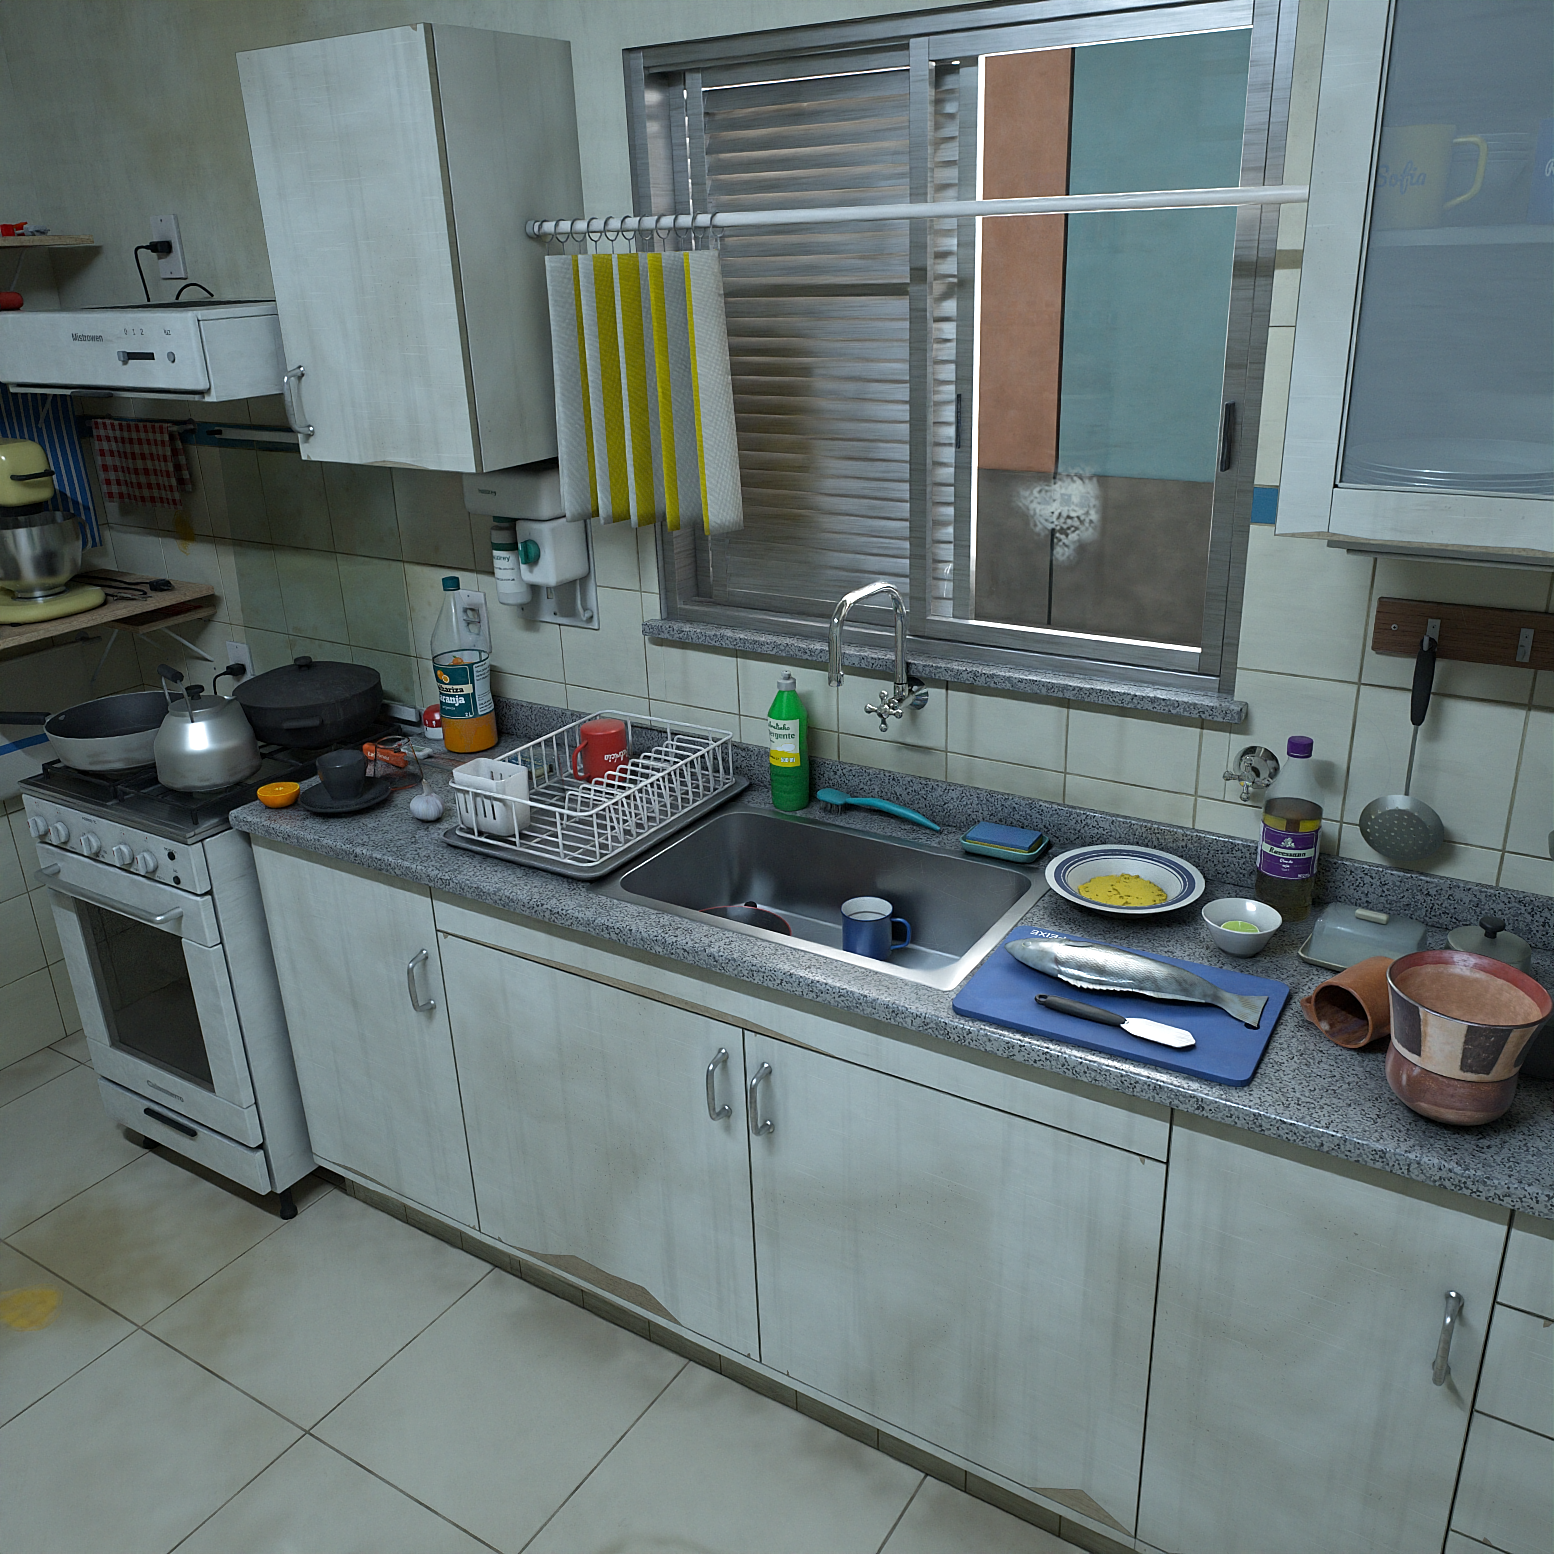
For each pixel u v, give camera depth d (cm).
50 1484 213.0
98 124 277.2
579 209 219.6
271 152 211.3
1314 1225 151.3
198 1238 265.2
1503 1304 142.5
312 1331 241.3
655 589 238.5
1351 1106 147.1
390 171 199.7
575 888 203.5
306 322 219.7
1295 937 181.9
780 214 186.5
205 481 296.7
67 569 278.5
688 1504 205.5
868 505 217.1
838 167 200.2
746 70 202.7
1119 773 202.3
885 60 191.0
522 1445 216.7
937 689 214.4
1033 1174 170.4
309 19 238.2
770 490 226.9
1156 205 160.2
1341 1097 148.6
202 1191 278.5
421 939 223.3
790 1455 213.1
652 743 249.0
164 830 235.3
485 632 264.0
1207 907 180.4
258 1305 247.7
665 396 201.8
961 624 211.1
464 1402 225.2
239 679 313.0
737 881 231.4
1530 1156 138.3
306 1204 273.5
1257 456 176.7
